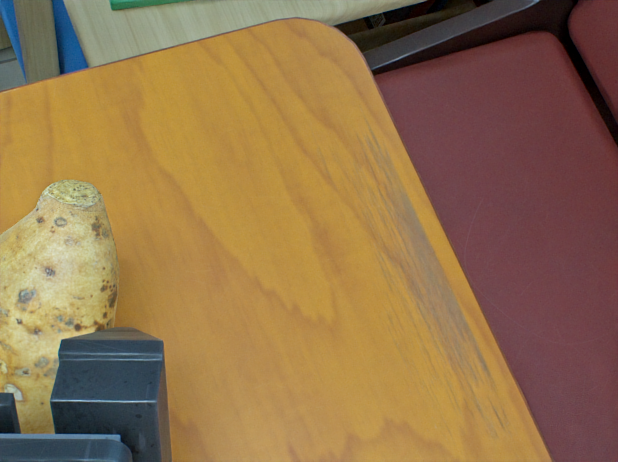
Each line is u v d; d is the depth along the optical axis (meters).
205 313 0.525
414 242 0.558
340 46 0.595
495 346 0.544
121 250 0.530
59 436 0.234
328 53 0.592
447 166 0.919
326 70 0.588
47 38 0.973
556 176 0.933
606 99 0.971
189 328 0.521
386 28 1.278
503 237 0.902
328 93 0.583
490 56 0.970
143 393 0.243
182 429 0.502
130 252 0.530
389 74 0.952
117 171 0.546
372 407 0.521
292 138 0.569
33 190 0.534
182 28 0.873
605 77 0.960
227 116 0.568
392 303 0.543
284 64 0.585
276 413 0.512
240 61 0.581
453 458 0.518
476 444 0.523
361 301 0.541
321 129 0.574
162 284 0.527
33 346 0.318
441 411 0.526
